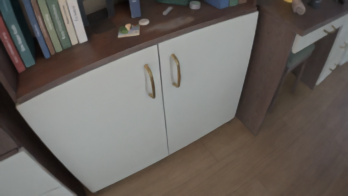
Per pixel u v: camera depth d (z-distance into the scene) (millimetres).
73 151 737
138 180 1125
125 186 1102
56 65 570
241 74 1010
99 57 578
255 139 1255
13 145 507
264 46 920
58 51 612
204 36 721
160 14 725
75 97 601
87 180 905
